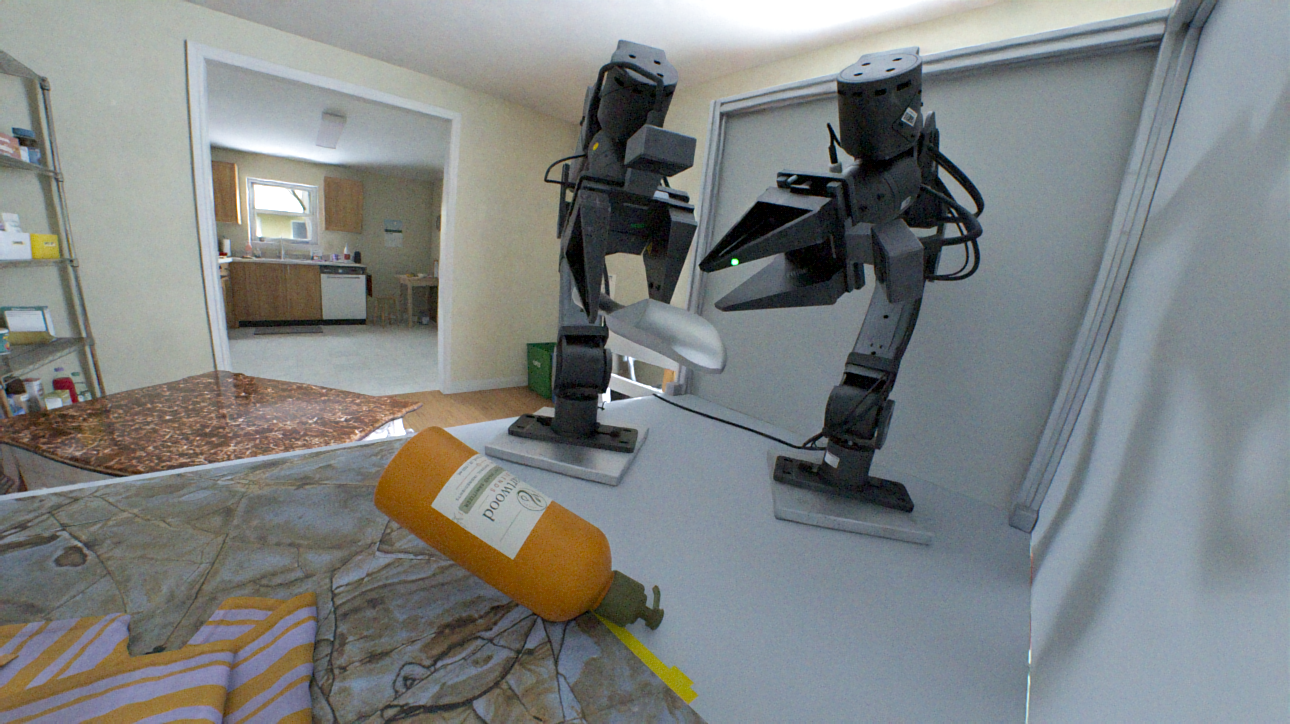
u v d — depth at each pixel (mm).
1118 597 189
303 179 5119
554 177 3315
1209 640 113
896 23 1487
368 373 3476
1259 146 180
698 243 899
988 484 557
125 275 1766
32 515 288
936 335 596
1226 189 209
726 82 2181
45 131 1443
